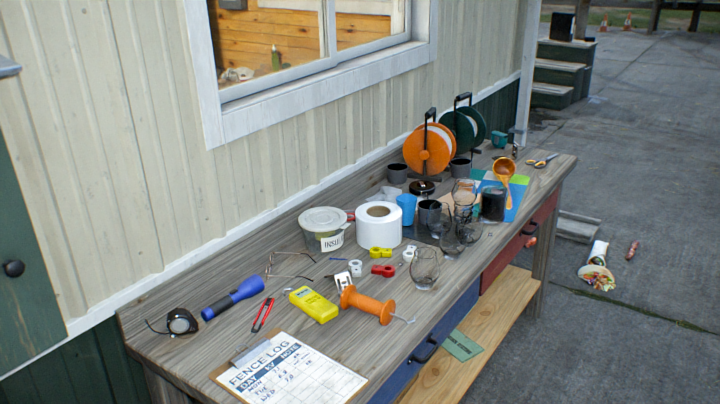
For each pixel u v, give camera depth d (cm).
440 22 247.1
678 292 297.2
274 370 131.7
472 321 245.5
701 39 912.1
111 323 144.2
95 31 122.6
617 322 276.5
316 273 169.4
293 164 189.6
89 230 132.5
